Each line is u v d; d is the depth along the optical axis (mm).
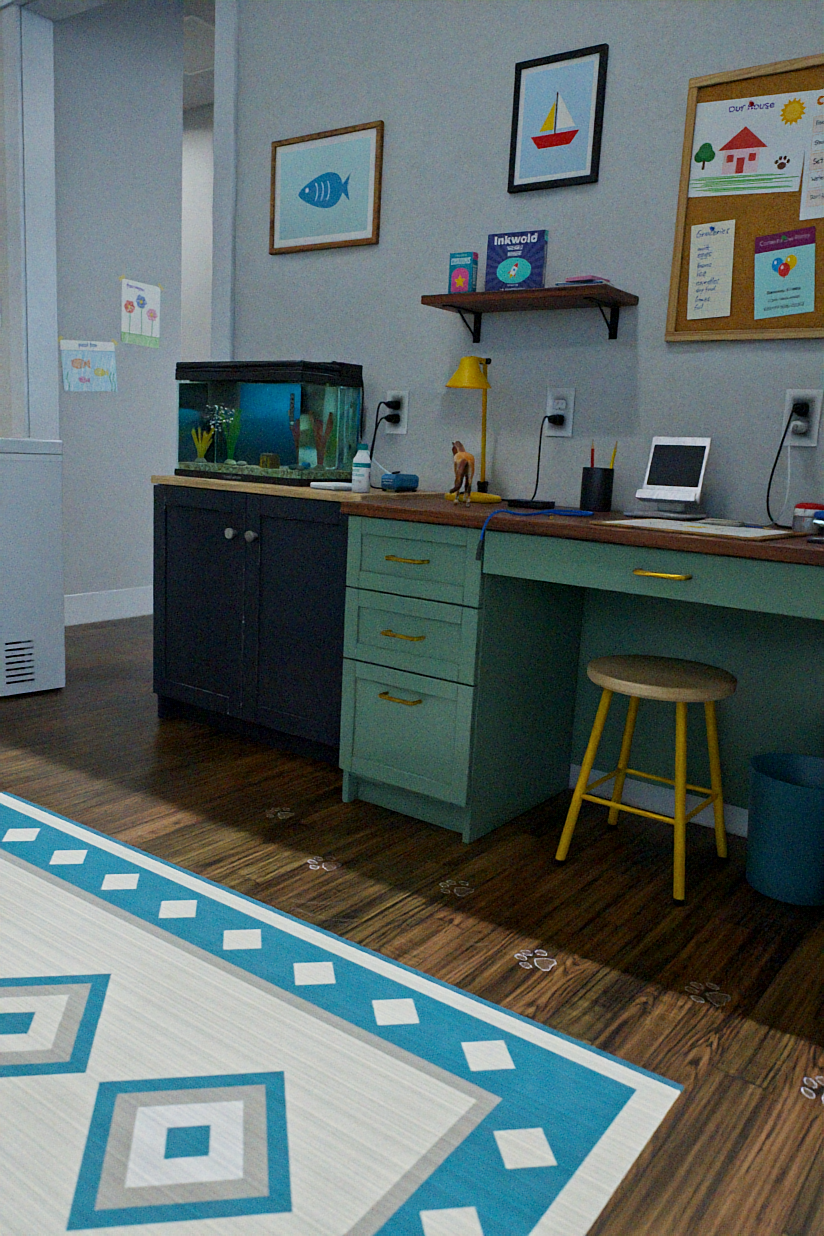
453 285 2467
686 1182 1185
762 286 2119
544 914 1851
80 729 2843
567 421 2448
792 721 2181
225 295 3111
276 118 2922
